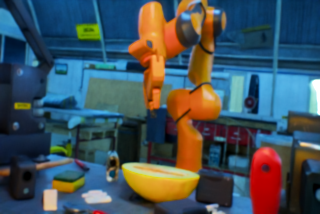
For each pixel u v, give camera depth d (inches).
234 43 291.53
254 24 279.42
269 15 271.15
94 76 300.15
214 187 34.67
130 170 32.83
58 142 292.92
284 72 294.22
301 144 28.53
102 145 275.11
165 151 204.74
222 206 34.82
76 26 356.42
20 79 42.50
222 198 34.47
